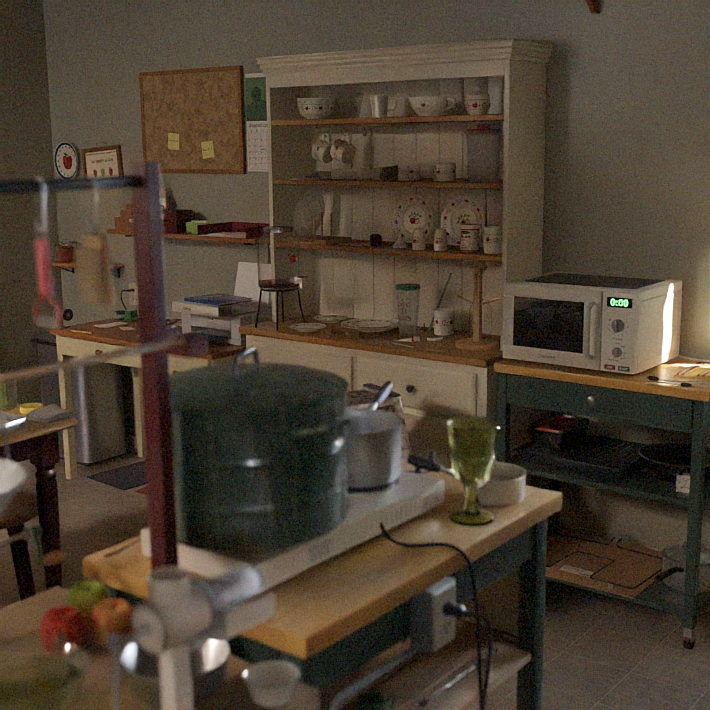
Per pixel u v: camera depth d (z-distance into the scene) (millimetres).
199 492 1768
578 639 3500
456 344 3948
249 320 4610
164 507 1737
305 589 1835
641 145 3705
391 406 3610
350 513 2008
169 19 5018
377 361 4026
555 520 4089
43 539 3444
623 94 3715
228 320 4608
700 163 3589
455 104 4121
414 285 4153
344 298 4621
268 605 1497
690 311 3694
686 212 3646
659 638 3500
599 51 3743
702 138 3571
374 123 4178
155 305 1673
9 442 3203
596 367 3464
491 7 3974
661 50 3608
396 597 1846
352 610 1752
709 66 3518
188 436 1756
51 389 5515
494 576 2190
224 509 1761
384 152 4364
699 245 3637
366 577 1882
